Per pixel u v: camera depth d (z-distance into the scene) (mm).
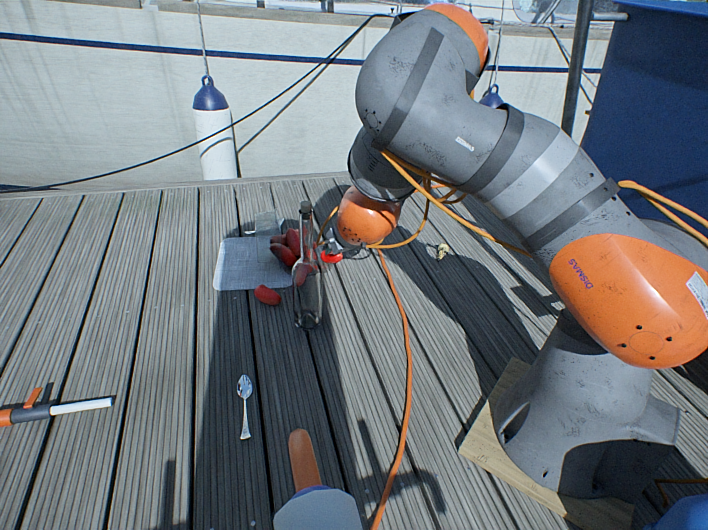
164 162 2108
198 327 1031
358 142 731
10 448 769
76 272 1172
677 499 758
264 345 996
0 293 1090
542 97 2147
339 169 2217
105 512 696
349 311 1105
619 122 856
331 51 1803
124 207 1463
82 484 726
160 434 806
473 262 1309
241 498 721
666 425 677
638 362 545
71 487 721
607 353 674
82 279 1150
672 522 516
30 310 1057
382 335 1042
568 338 704
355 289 1177
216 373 925
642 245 517
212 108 1759
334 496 152
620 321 524
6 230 1316
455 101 529
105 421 822
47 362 925
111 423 819
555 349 715
